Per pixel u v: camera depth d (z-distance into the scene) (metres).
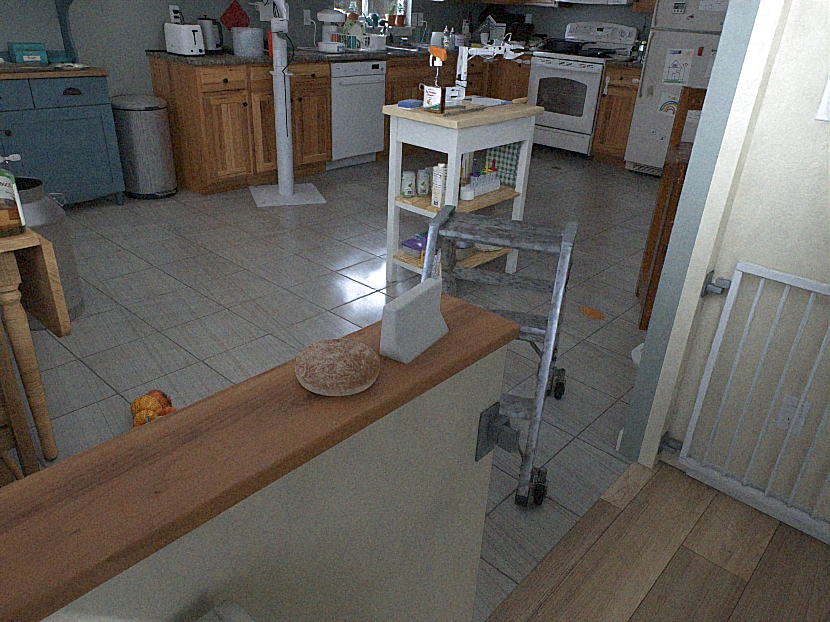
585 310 3.171
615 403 2.448
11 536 0.577
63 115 3.783
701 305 1.878
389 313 0.852
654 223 3.171
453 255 2.158
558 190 5.159
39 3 3.886
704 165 1.709
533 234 1.888
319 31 5.432
